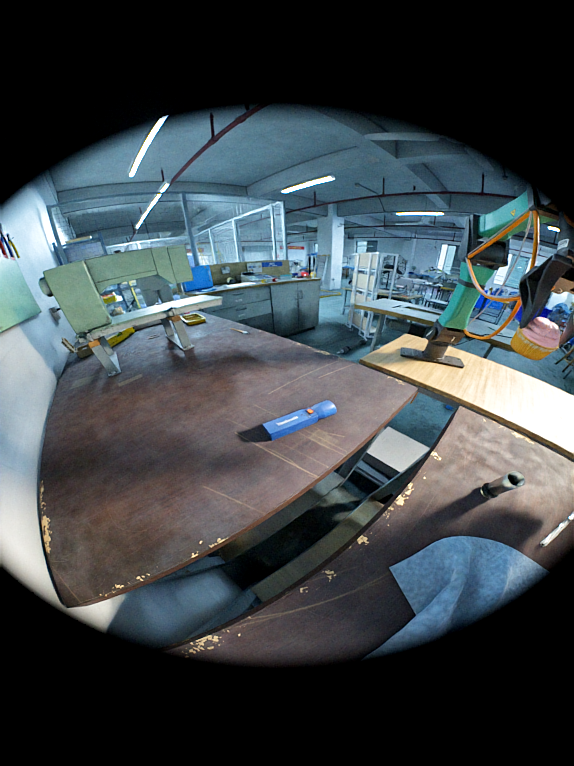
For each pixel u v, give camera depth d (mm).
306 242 12781
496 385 426
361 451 625
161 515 213
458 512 188
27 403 341
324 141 1307
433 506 204
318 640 82
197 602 294
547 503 153
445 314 434
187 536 191
